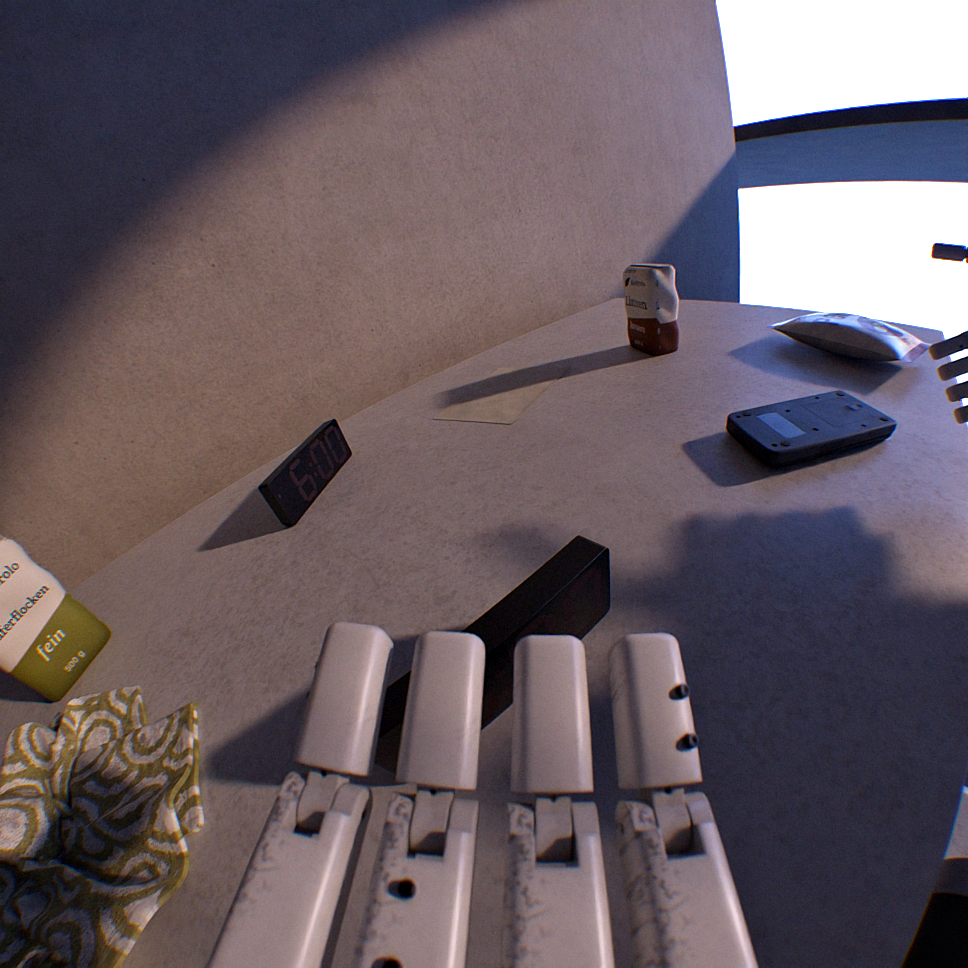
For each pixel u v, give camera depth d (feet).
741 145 5.273
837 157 5.861
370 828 0.485
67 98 0.845
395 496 1.336
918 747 0.322
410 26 1.602
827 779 0.358
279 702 0.729
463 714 0.188
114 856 0.401
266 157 1.600
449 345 2.845
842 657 0.488
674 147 3.434
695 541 0.821
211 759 0.621
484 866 0.413
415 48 1.701
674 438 1.187
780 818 0.347
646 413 1.368
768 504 0.835
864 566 0.601
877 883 0.225
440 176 2.241
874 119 3.014
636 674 0.197
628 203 3.353
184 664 0.875
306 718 0.185
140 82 1.020
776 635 0.574
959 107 1.984
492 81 2.082
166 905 0.360
